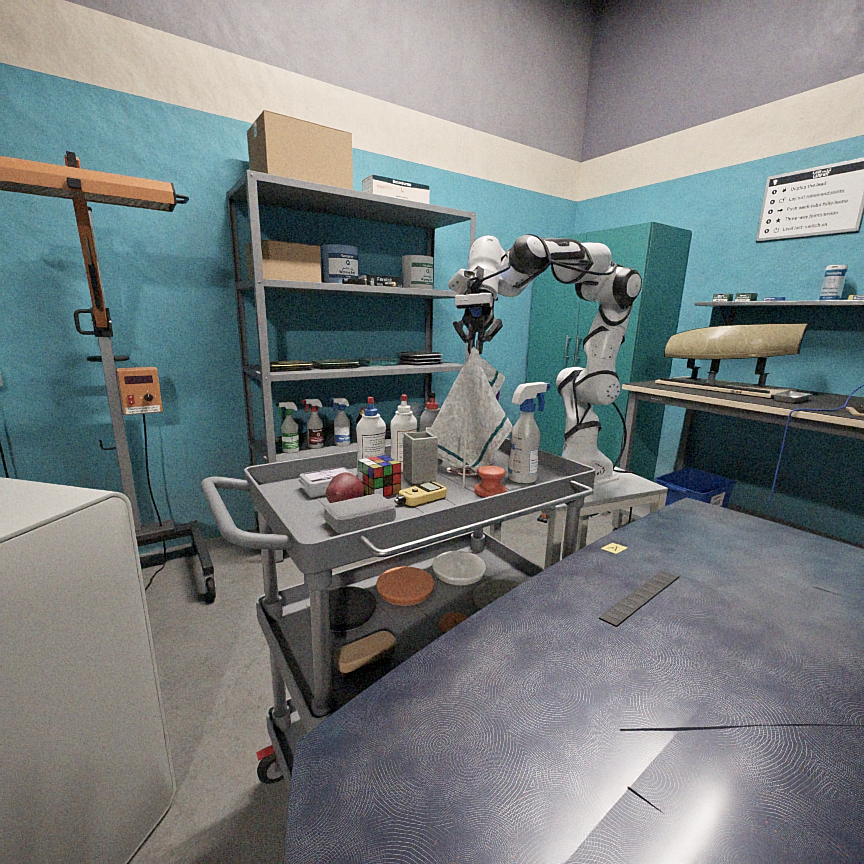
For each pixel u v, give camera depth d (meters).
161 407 2.081
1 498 0.879
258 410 2.533
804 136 2.344
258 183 1.926
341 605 1.131
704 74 2.688
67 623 0.852
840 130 2.228
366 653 0.947
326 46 2.315
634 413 2.554
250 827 1.124
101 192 1.509
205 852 1.070
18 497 0.886
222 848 1.079
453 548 1.460
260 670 1.617
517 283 1.203
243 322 2.377
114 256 2.032
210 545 2.468
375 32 2.430
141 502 2.311
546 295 3.303
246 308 2.381
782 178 2.431
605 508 1.451
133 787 1.033
